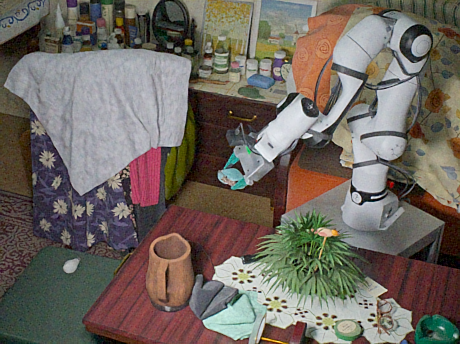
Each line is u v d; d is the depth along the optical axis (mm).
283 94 3389
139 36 3938
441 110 2740
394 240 2549
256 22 3596
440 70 2710
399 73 2391
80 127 2940
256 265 2308
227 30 3673
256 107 3360
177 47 3627
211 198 3718
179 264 2066
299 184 3112
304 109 2240
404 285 2212
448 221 2916
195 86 3471
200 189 3787
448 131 2765
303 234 2108
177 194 3752
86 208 3081
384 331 2048
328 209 2715
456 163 2747
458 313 2099
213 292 2086
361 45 2282
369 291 2190
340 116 2339
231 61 3675
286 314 2118
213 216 2533
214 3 3680
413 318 2089
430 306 2129
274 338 2039
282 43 3575
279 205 3188
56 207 3263
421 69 2358
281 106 2325
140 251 2377
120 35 3816
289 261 2152
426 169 2826
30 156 3665
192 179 3659
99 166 2975
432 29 2824
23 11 3714
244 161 2375
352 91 2324
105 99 2896
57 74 2936
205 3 3687
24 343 2307
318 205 2738
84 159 2993
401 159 2880
